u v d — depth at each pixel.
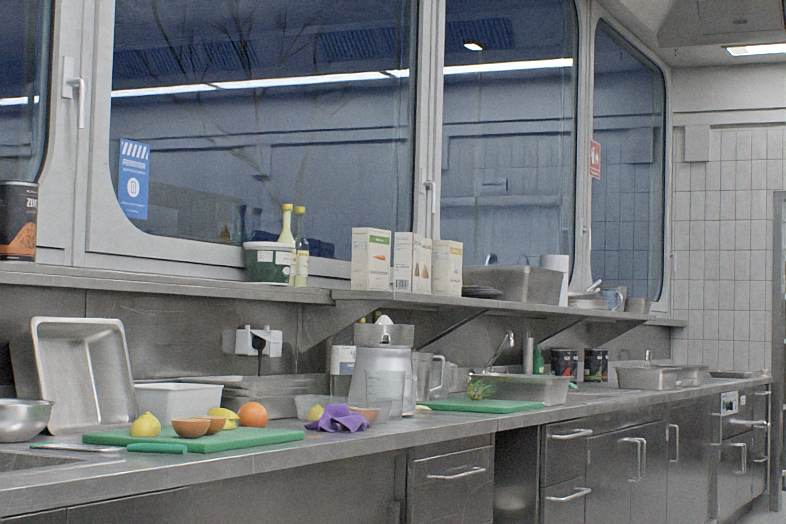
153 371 3.311
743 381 7.394
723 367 8.543
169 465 2.201
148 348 3.291
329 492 2.857
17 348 2.772
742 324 8.506
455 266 4.481
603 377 6.605
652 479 5.380
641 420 5.283
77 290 3.033
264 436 2.624
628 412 5.091
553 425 4.147
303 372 4.029
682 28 7.990
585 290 6.186
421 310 4.876
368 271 3.961
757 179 8.521
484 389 4.073
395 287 4.119
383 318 3.631
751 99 8.511
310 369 4.071
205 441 2.459
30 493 1.876
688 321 8.667
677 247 8.729
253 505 2.523
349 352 3.998
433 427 3.246
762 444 8.038
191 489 2.310
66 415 2.903
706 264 8.635
